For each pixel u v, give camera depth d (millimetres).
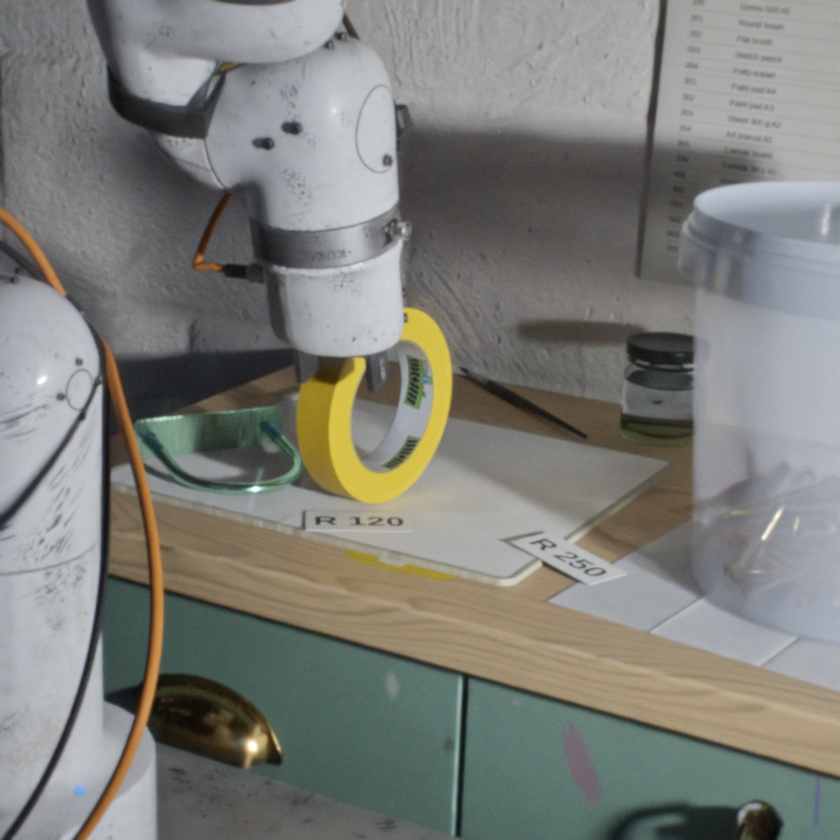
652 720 829
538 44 1225
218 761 957
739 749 824
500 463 1093
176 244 1421
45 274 709
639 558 959
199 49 800
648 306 1230
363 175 858
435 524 987
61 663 702
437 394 1038
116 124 1422
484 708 890
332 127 838
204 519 992
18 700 695
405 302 1334
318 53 842
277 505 1006
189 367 1451
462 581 919
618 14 1192
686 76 1172
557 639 854
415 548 950
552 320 1270
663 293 1222
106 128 1428
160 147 877
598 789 868
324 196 855
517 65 1238
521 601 897
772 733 800
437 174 1290
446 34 1258
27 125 1469
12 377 657
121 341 1474
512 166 1258
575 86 1220
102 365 689
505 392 1237
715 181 1179
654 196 1203
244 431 1100
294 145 844
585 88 1216
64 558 691
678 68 1173
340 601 904
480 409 1217
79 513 693
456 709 899
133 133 1416
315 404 964
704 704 813
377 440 1128
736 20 1146
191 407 1195
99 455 704
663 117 1186
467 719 897
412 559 937
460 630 871
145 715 593
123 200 1438
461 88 1263
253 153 856
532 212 1259
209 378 1438
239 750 956
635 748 852
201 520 990
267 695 960
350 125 842
